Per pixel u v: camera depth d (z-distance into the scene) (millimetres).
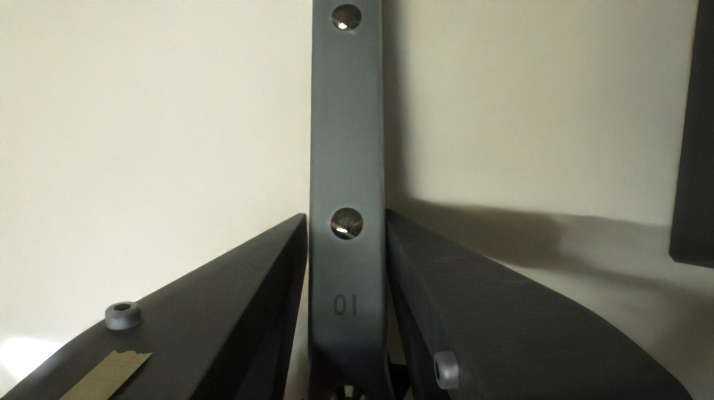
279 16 146
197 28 146
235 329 77
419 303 91
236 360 77
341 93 126
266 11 146
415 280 93
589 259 136
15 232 142
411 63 143
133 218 141
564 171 138
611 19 142
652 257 135
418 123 141
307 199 140
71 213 142
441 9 144
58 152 144
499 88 141
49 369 66
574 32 142
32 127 145
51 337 138
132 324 76
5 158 144
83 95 145
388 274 126
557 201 137
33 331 139
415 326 107
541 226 137
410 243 104
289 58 144
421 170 140
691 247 124
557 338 69
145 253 140
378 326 114
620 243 136
